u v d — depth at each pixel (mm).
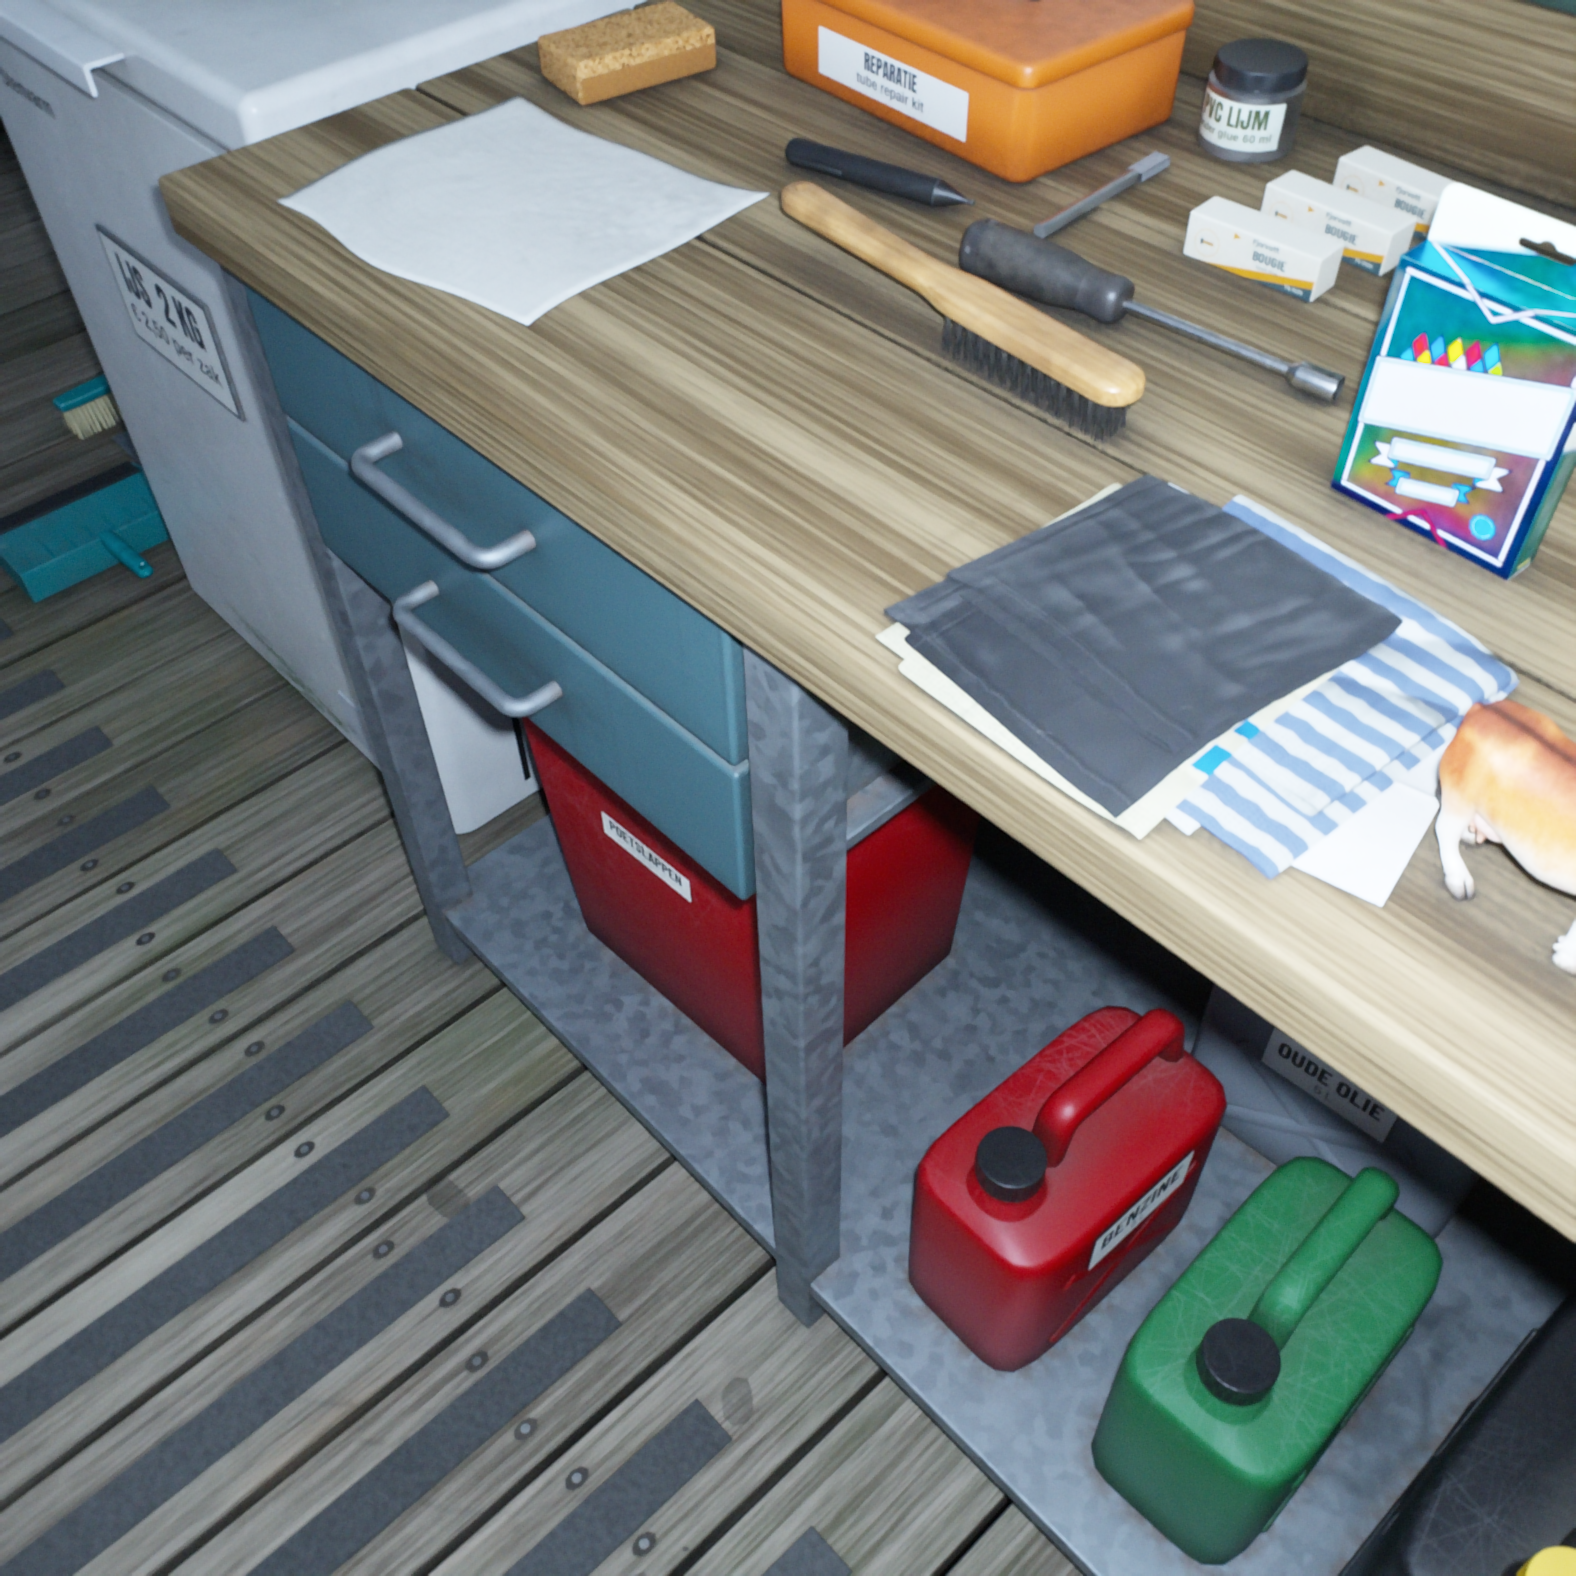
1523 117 891
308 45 1117
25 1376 1304
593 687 912
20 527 2119
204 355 1401
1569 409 610
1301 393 776
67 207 1494
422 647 1457
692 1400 1278
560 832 1384
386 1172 1430
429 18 1146
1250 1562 1099
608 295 861
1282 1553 1102
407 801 1396
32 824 1755
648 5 1152
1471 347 629
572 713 960
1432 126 934
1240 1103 1293
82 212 1466
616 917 1409
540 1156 1437
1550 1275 1239
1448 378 645
